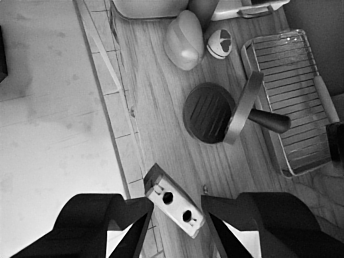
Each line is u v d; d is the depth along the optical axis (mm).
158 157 263
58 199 226
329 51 336
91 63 270
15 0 255
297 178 313
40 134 234
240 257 73
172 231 251
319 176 324
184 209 95
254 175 295
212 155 284
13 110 232
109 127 263
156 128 270
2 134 225
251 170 295
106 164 246
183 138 278
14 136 227
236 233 249
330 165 333
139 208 85
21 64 243
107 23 1117
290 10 390
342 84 328
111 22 408
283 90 335
